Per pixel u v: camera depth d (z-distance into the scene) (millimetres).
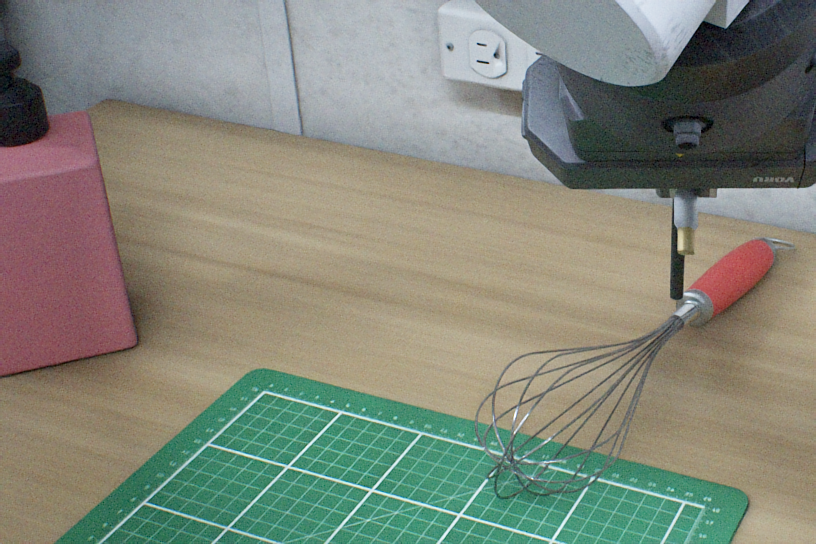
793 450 710
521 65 901
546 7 301
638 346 745
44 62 1112
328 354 782
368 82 1000
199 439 706
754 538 649
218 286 846
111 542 636
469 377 763
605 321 817
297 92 1029
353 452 698
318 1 983
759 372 772
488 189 969
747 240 908
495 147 985
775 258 867
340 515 655
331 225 918
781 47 362
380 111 1009
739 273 819
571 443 712
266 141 1034
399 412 729
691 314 777
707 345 796
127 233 904
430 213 935
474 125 983
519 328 809
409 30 965
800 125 443
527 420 729
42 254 732
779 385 761
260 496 667
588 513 659
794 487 683
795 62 381
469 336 800
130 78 1086
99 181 728
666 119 395
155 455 694
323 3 982
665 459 701
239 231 909
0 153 718
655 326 813
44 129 732
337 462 691
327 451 699
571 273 867
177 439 706
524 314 823
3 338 744
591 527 651
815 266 879
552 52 325
